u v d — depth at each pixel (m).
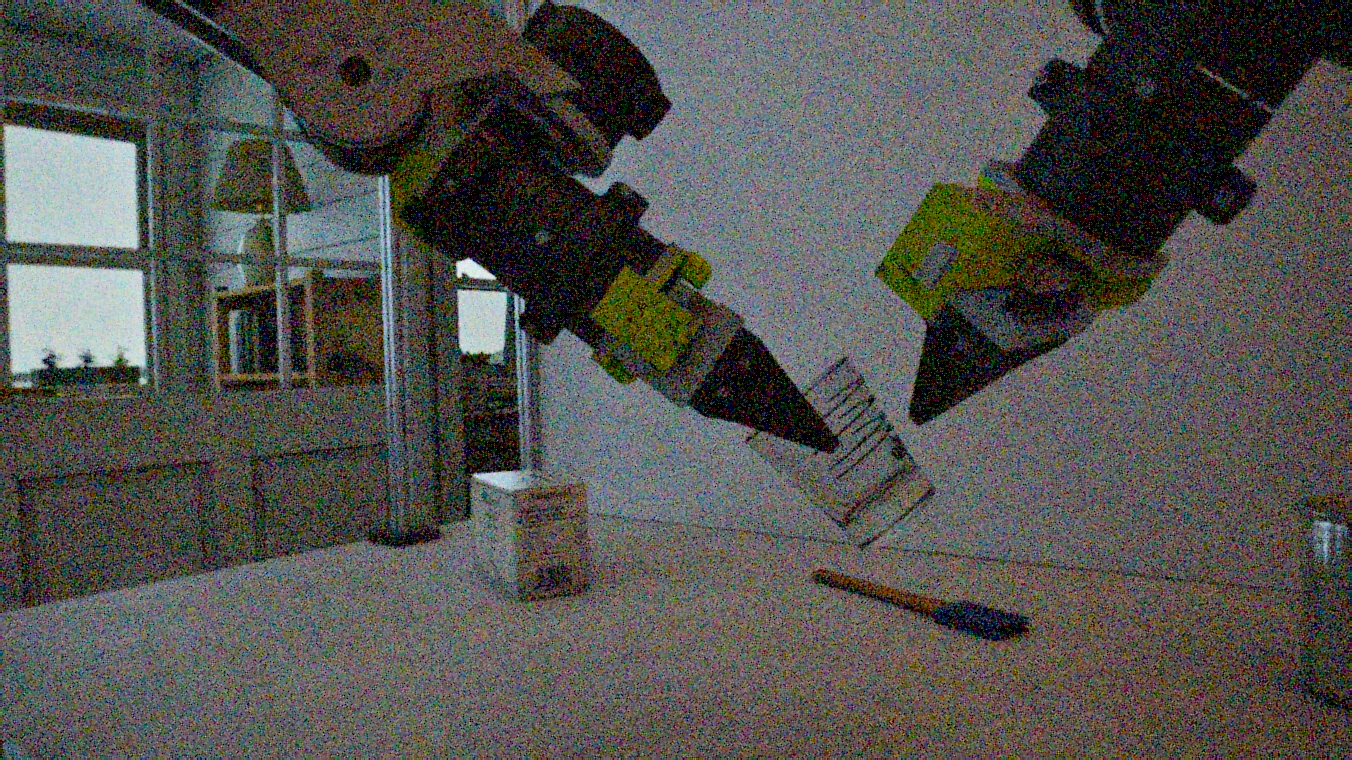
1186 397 0.704
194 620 0.686
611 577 0.795
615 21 1.080
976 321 0.290
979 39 0.800
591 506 1.133
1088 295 0.282
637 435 1.079
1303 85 0.645
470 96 0.411
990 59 0.795
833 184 0.900
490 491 0.770
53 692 0.530
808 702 0.492
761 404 0.335
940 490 0.839
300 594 0.762
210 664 0.581
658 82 0.384
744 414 0.336
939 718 0.462
